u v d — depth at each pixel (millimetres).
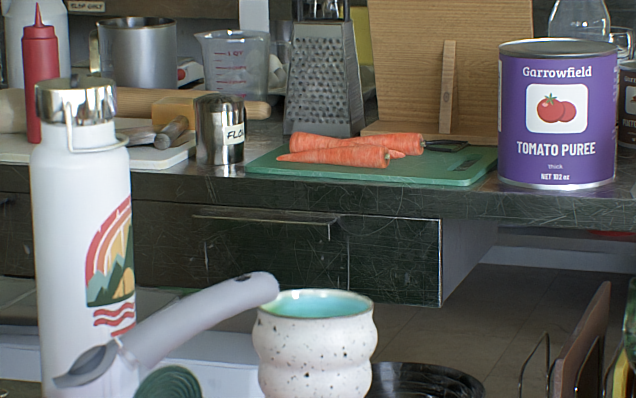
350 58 2561
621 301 4707
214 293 1123
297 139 2367
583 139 2180
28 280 5021
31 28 2442
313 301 1252
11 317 3007
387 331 4471
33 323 2990
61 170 1206
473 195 2195
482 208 2195
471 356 4259
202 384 2818
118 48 2735
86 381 1101
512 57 2187
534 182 2199
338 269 2284
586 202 2148
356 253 2271
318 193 2264
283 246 2303
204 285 2356
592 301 2788
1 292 3342
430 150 2389
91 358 1105
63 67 2828
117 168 1221
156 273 2376
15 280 5024
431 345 4350
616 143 2478
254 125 2670
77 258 1220
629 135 2443
